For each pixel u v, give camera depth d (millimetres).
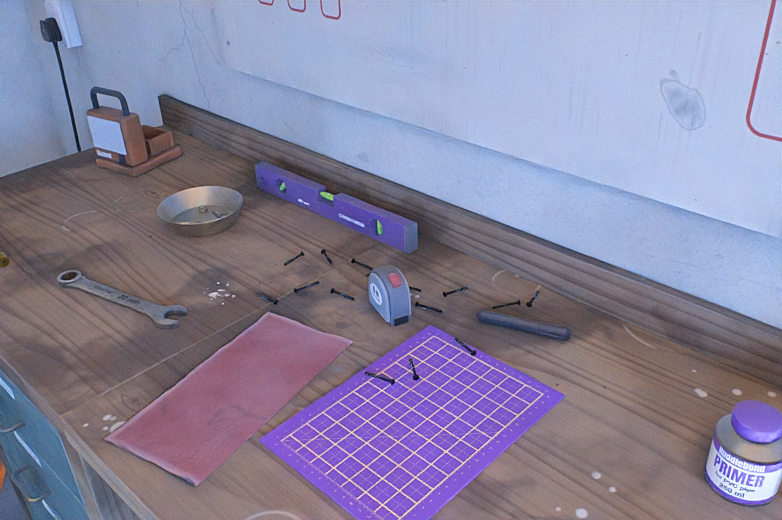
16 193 1479
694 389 921
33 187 1500
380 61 1160
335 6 1182
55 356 1024
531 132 1011
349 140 1346
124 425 897
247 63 1414
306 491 805
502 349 1002
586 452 838
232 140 1587
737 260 913
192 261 1229
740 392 913
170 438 877
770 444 738
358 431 873
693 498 778
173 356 1014
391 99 1177
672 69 839
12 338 1063
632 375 947
